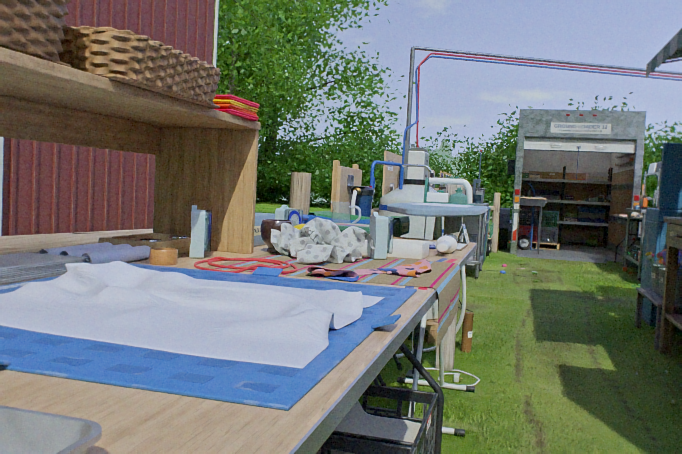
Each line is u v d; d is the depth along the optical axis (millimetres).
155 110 1266
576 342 4318
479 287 6662
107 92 1031
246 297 849
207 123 1491
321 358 642
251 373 579
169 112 1290
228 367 593
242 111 1479
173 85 1139
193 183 1630
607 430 2683
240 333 715
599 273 8494
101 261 1221
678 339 4586
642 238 7939
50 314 775
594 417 2838
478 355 3830
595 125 10367
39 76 897
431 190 4222
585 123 10404
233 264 1370
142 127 1562
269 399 512
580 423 2752
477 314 5083
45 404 486
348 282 1200
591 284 7369
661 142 24575
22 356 594
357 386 601
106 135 1429
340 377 595
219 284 1067
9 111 1155
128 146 1512
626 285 7443
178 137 1636
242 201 1598
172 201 1647
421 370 2229
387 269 1383
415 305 993
